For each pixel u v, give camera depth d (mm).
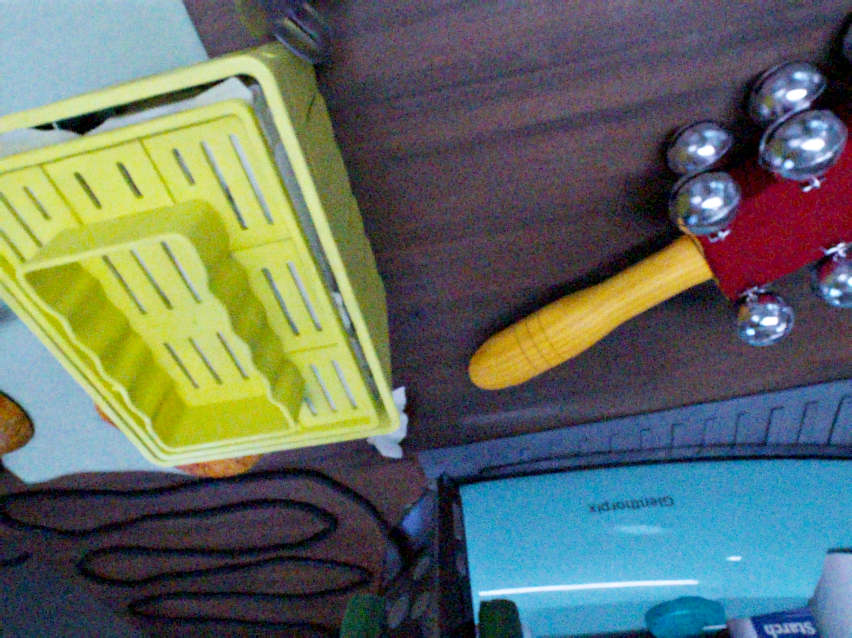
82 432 319
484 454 318
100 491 359
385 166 206
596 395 287
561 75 183
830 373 272
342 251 161
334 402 184
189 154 128
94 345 144
